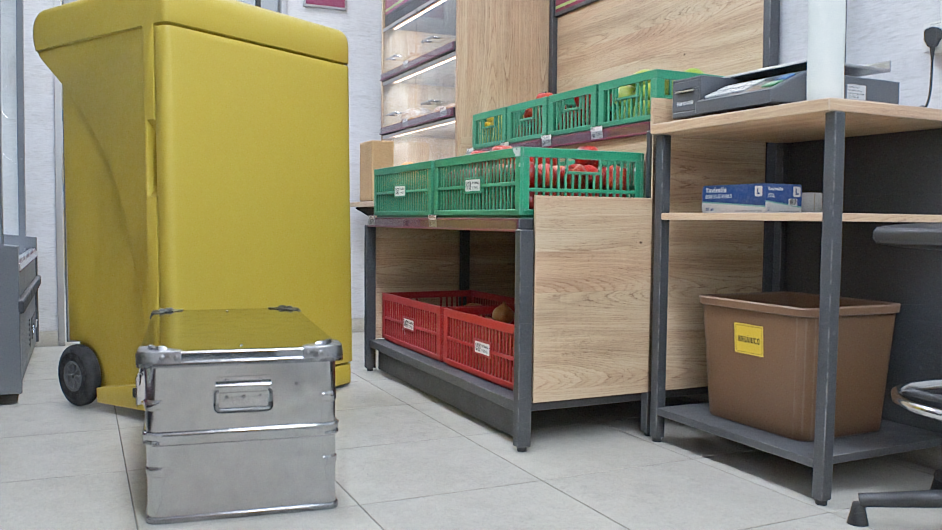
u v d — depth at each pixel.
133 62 2.521
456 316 2.755
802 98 2.000
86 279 2.725
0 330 2.695
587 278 2.315
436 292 3.511
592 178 2.368
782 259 2.520
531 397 2.275
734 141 2.500
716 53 2.785
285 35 2.818
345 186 3.093
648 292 2.402
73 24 2.648
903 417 2.164
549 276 2.265
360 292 4.621
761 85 2.046
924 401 2.108
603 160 2.601
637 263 2.380
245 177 2.684
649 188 2.395
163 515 1.698
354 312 4.613
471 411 2.638
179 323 2.132
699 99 2.216
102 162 2.652
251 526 1.693
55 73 2.737
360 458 2.189
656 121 2.379
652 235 2.396
